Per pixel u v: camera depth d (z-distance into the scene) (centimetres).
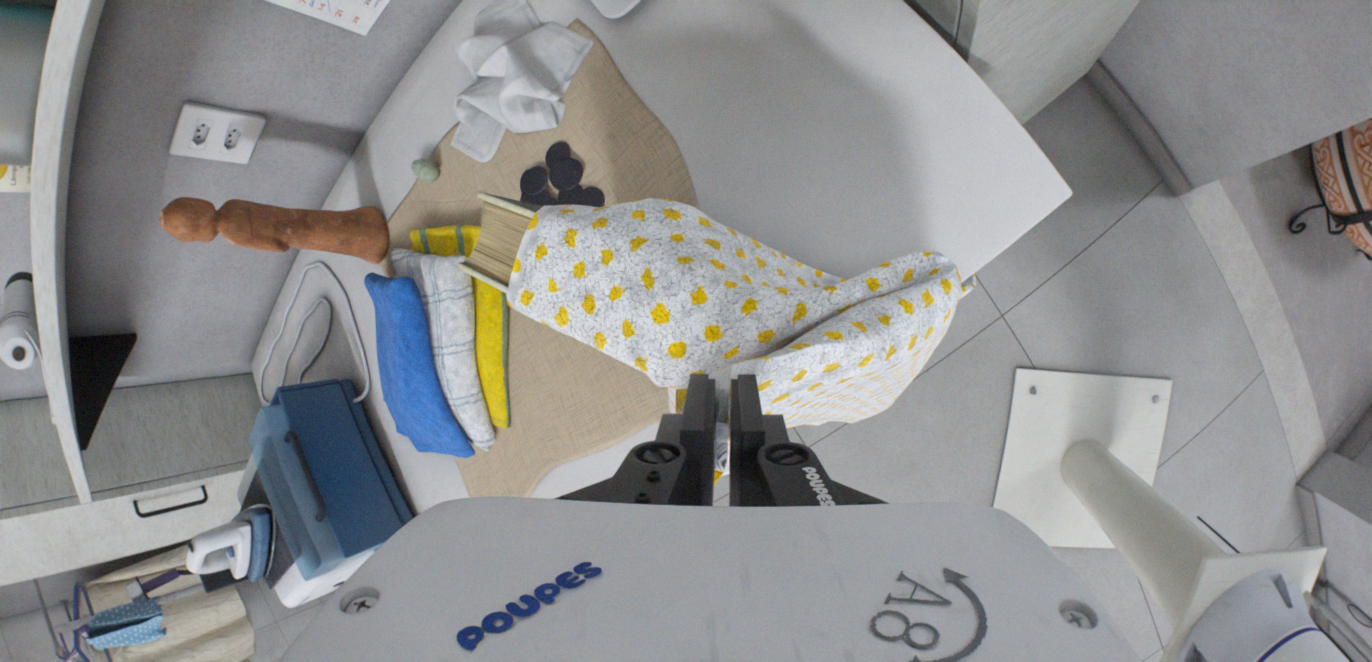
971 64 40.1
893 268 22.5
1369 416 50.0
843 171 37.2
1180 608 38.2
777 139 39.1
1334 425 59.7
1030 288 104.4
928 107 34.1
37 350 22.7
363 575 5.1
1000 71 47.5
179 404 68.8
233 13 34.3
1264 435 73.5
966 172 33.3
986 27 33.7
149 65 30.3
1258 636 22.2
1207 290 82.9
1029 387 104.0
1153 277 90.1
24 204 24.7
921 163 34.7
